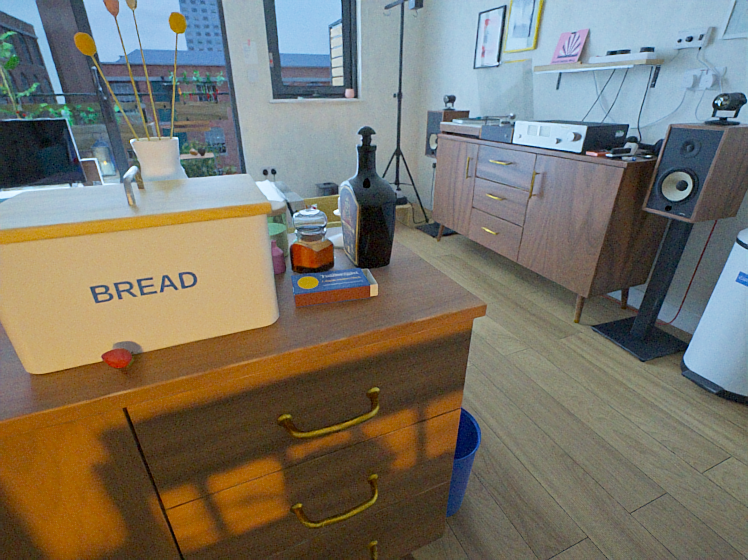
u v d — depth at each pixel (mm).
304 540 620
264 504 549
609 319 1935
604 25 1945
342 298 546
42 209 402
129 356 410
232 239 425
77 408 374
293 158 3407
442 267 2535
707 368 1449
